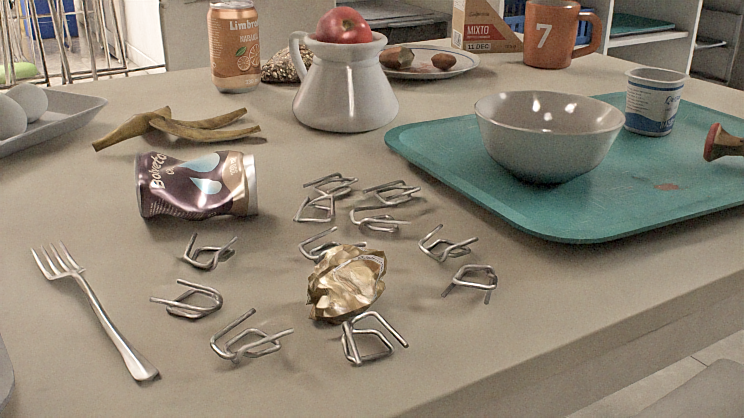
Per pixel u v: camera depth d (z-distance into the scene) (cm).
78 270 50.6
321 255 53.1
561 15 106.4
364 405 39.5
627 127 82.2
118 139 74.6
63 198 64.2
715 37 301.9
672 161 73.6
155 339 44.8
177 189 57.9
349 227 59.6
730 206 59.7
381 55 106.8
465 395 41.4
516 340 45.2
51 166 71.3
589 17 107.4
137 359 42.3
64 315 47.1
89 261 53.8
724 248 56.9
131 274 52.1
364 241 57.3
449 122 78.6
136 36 413.9
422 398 40.1
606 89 100.4
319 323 46.7
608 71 110.1
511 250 56.2
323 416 38.6
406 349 44.2
